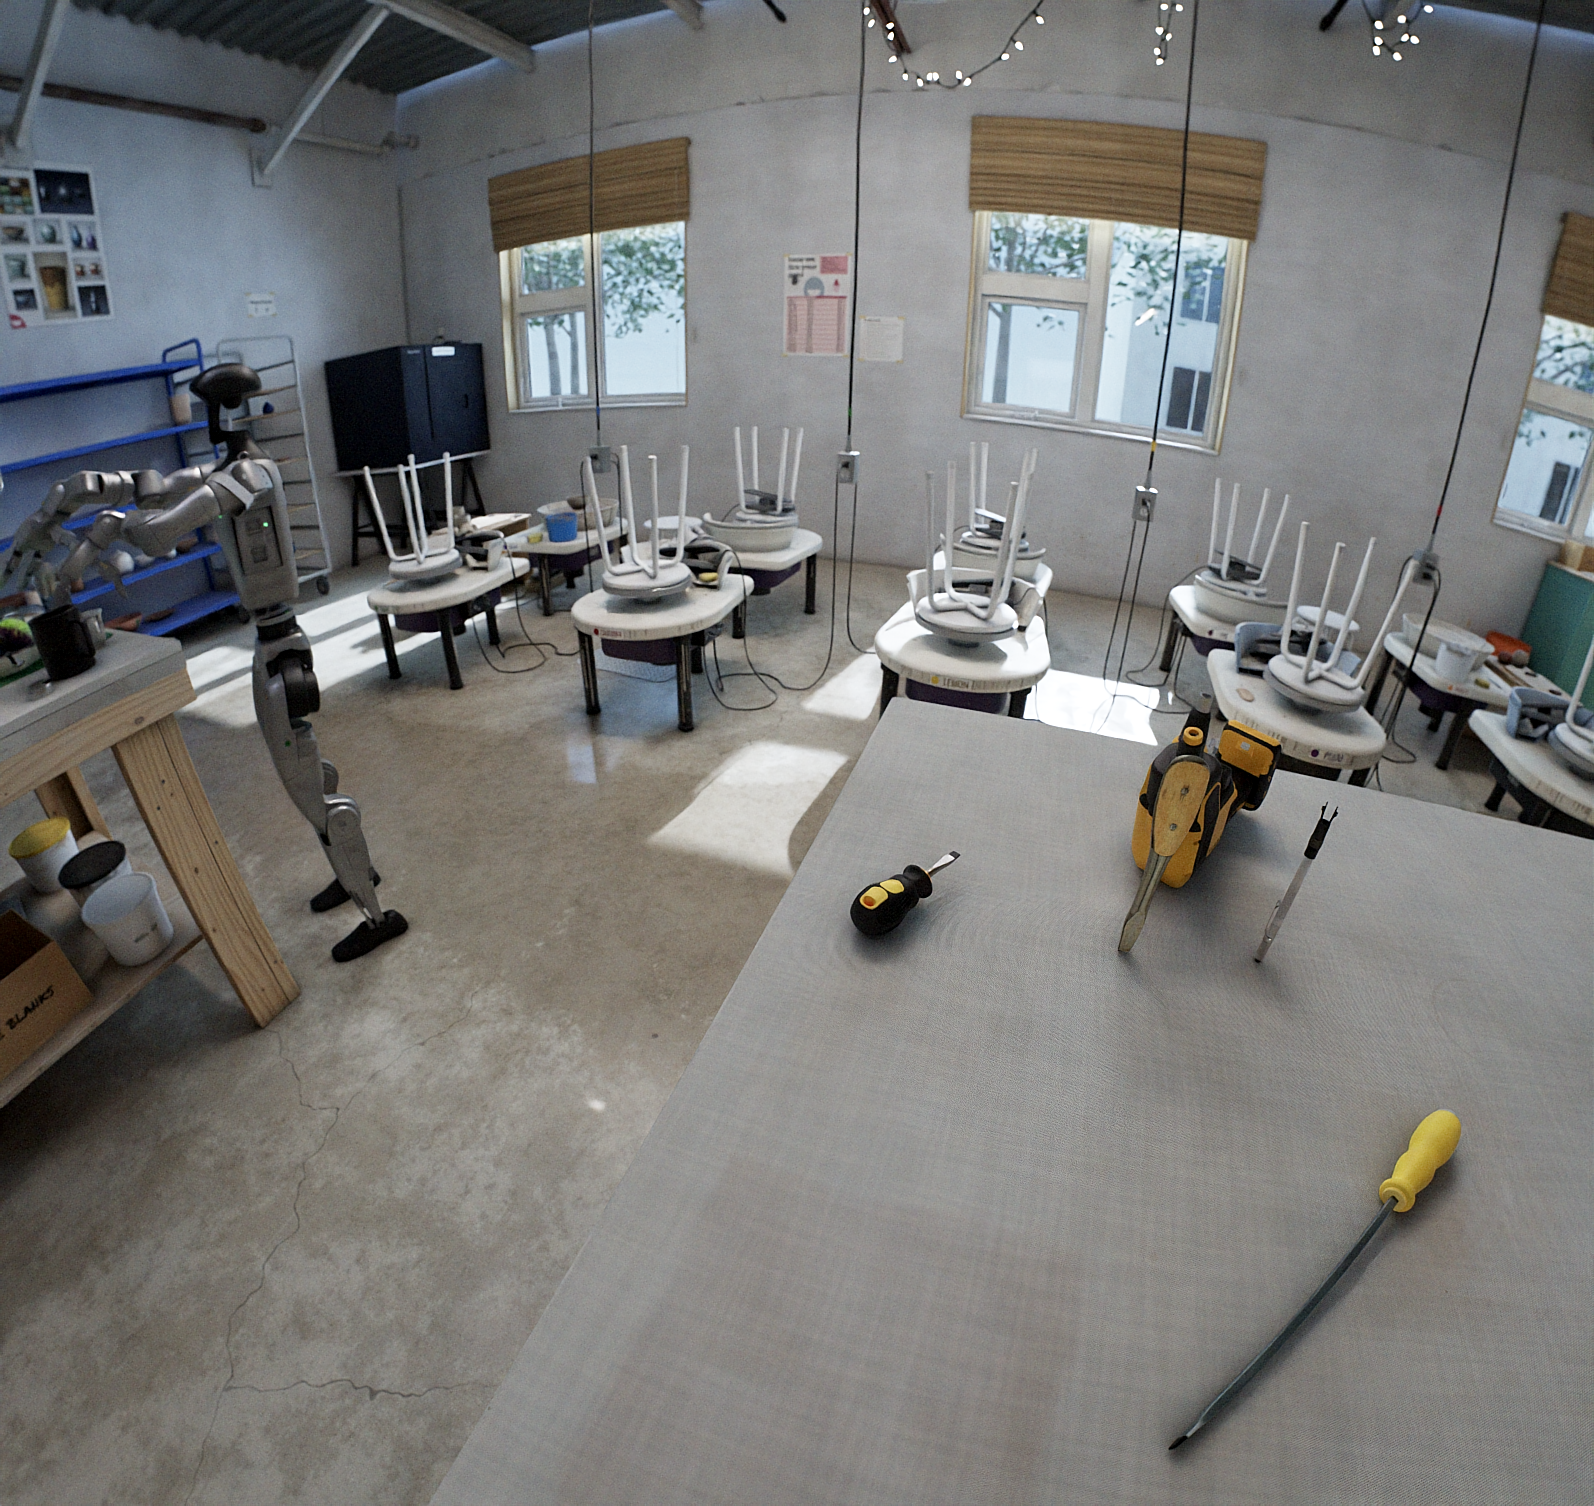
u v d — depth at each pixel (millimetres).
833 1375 271
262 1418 671
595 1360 272
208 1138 1054
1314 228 2739
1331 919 542
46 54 1605
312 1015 1357
